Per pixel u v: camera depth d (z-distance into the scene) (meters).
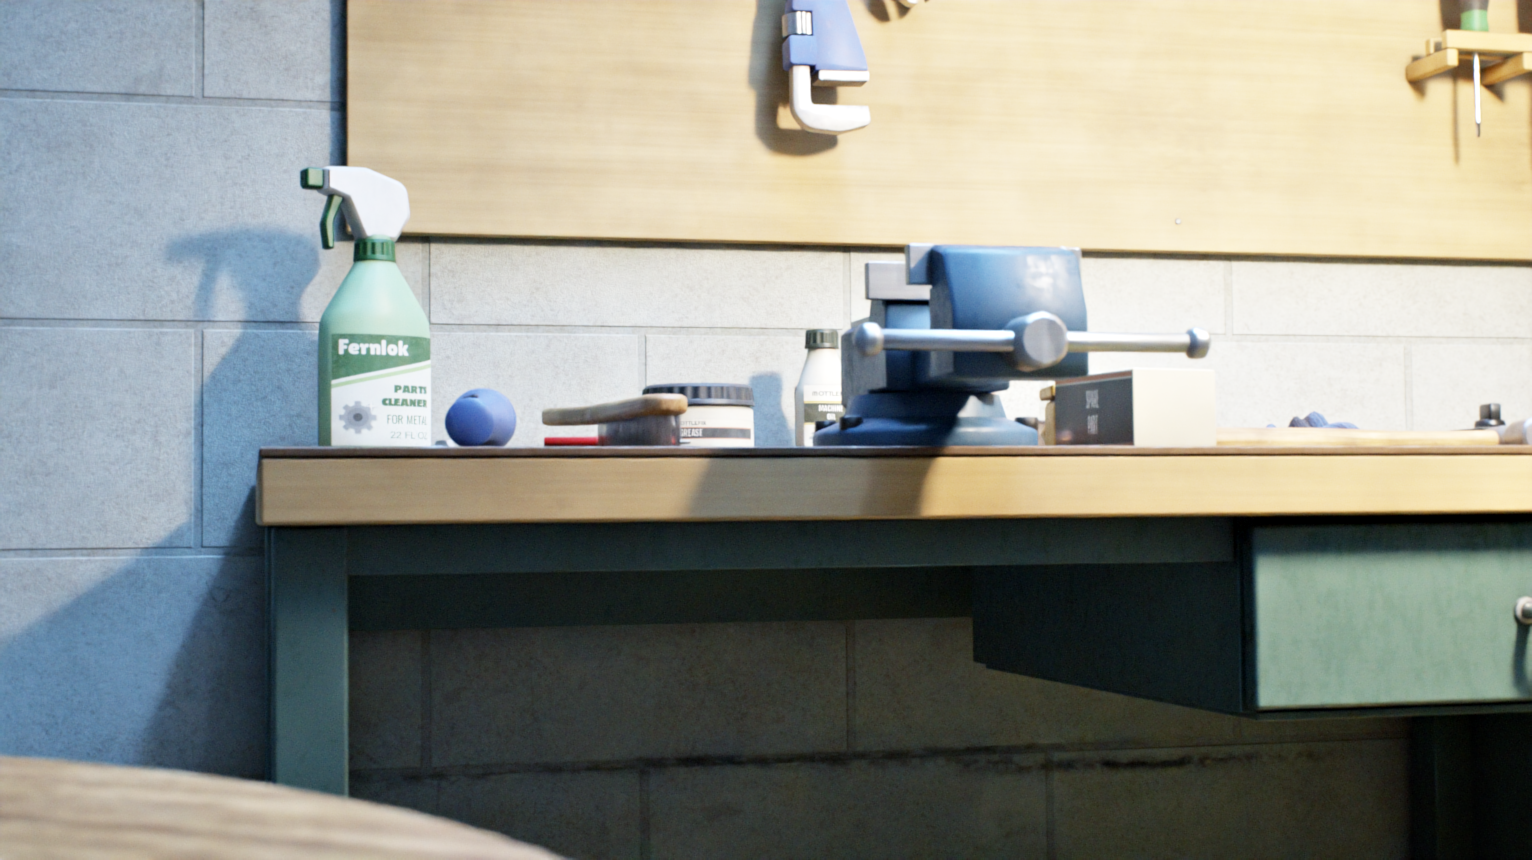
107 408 1.827
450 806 1.883
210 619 1.840
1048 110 2.035
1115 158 2.050
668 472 1.233
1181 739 2.058
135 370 1.835
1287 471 1.331
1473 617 1.381
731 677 1.951
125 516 1.827
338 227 1.883
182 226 1.850
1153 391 1.395
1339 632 1.357
